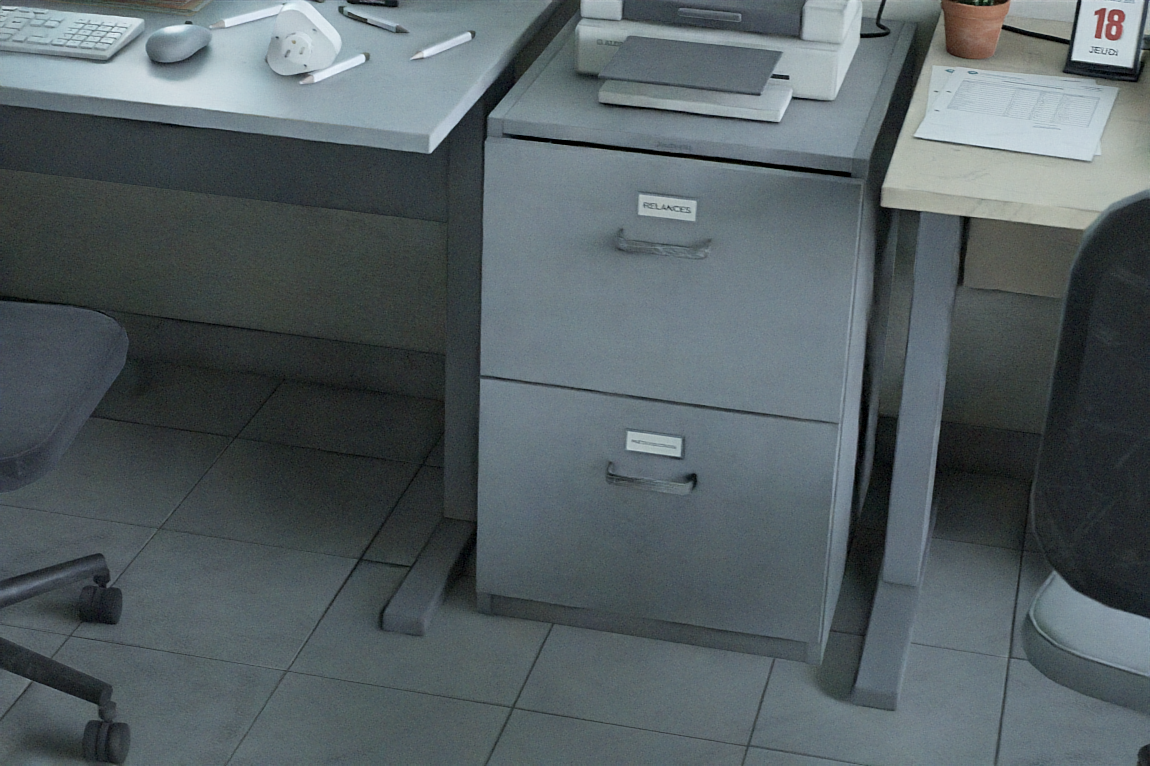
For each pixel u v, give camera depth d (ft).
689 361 9.454
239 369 12.436
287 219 12.026
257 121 9.017
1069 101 9.497
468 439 10.668
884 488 11.516
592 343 9.523
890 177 8.625
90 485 11.246
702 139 9.131
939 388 10.026
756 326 9.320
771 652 10.040
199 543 10.773
